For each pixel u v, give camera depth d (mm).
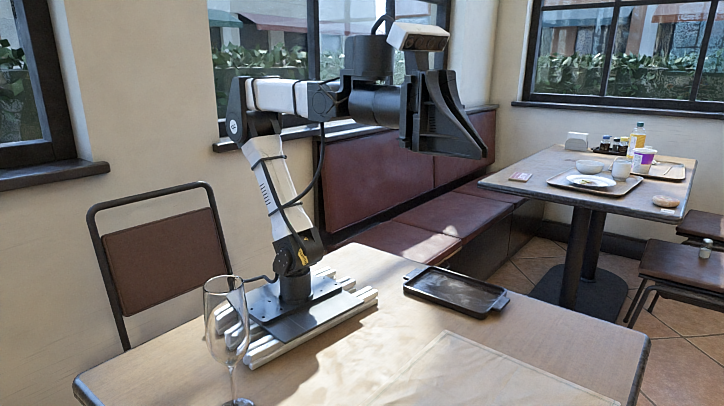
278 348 782
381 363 765
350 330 858
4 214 1062
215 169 1503
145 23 1232
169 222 1216
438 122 543
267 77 799
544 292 2400
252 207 1664
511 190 1838
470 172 2974
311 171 1880
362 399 683
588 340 832
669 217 1517
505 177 1994
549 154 2494
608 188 1817
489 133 3127
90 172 1167
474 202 2582
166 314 1463
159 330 1454
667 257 1778
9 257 1087
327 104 641
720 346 1994
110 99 1199
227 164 1538
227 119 843
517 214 2677
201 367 752
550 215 3153
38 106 1197
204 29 1373
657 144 2658
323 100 646
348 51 619
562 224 3100
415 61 549
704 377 1797
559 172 2091
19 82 1400
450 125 533
